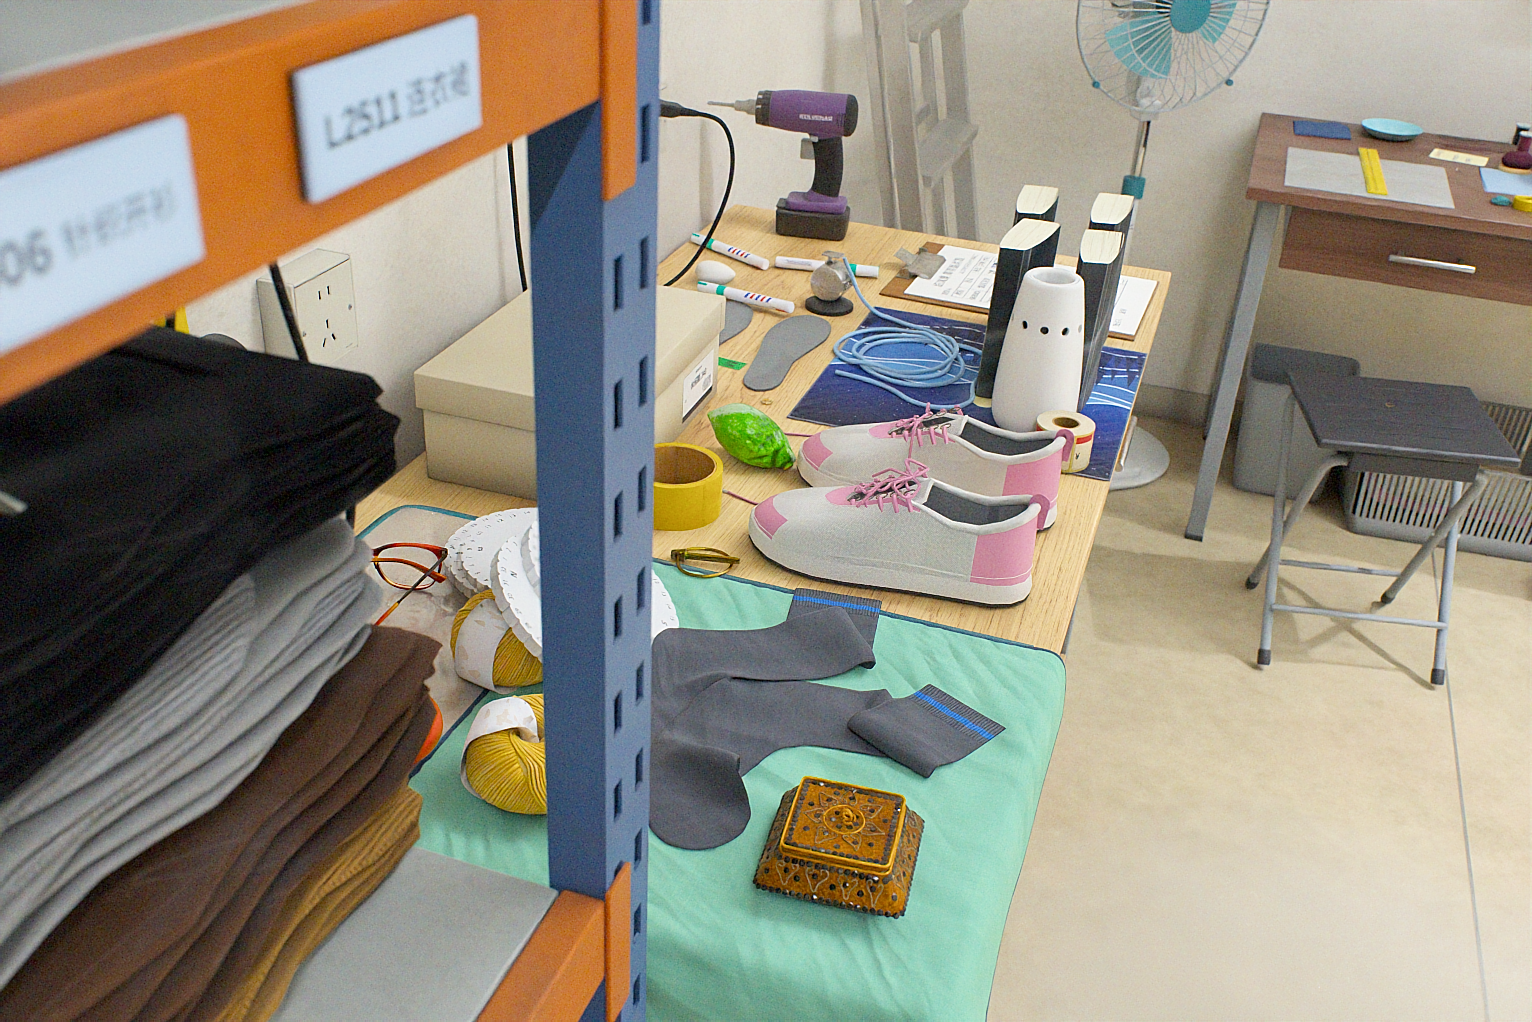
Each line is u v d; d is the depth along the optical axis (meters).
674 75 1.898
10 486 0.448
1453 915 2.056
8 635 0.405
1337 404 2.451
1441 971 1.962
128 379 0.521
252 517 0.506
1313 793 2.275
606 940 0.680
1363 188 2.581
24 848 0.428
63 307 0.271
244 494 0.487
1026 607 1.235
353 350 1.251
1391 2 2.904
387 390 1.382
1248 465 3.119
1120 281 1.937
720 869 0.941
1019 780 1.034
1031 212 1.623
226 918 0.518
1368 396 2.486
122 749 0.460
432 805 0.981
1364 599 2.789
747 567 1.270
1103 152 3.230
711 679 1.103
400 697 0.624
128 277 0.285
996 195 3.356
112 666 0.436
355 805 0.609
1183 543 2.944
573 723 0.625
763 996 0.873
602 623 0.593
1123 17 2.891
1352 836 2.192
